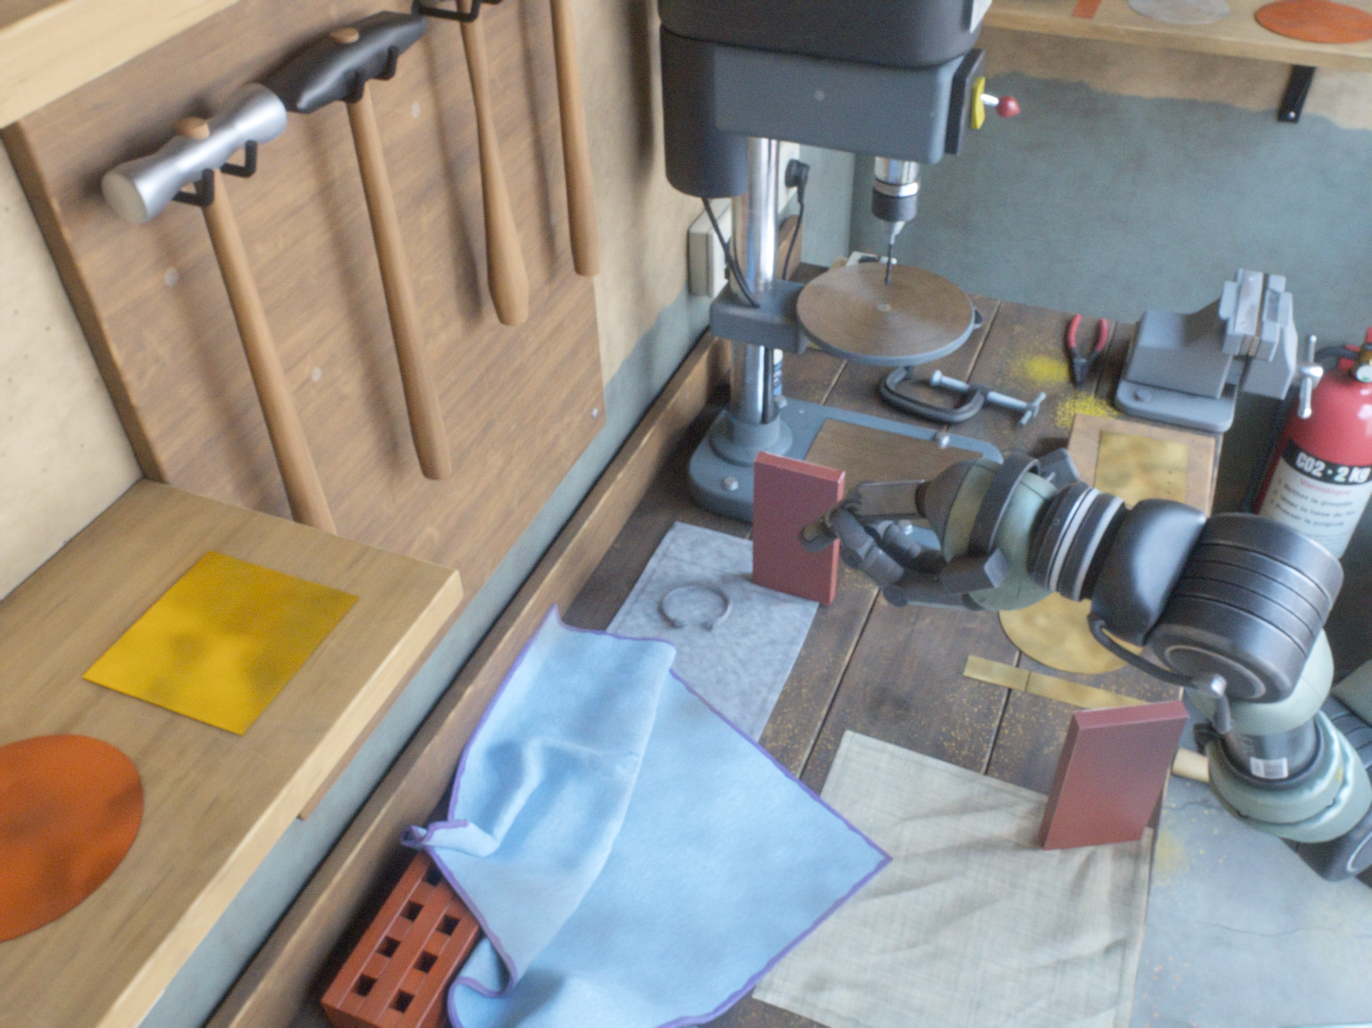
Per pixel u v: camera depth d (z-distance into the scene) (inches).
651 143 47.12
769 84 40.90
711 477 51.97
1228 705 24.55
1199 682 23.68
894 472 51.83
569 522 48.67
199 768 20.60
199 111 24.44
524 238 38.12
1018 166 72.83
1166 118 67.84
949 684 44.97
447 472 34.12
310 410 30.16
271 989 34.51
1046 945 37.23
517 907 36.85
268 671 22.11
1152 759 36.82
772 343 48.19
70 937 18.35
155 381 25.11
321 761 21.04
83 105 21.87
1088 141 70.30
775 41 39.16
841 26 38.03
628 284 48.36
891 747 42.83
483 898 36.70
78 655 22.55
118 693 21.86
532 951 36.29
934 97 39.03
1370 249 68.05
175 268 24.87
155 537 24.89
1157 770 37.25
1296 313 71.95
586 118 41.59
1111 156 70.33
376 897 39.02
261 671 22.11
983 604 27.08
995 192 74.41
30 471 23.62
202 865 19.22
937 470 51.86
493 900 36.73
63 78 12.09
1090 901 38.29
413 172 31.76
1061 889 38.62
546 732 43.32
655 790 41.41
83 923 18.52
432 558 37.64
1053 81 68.94
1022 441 55.33
